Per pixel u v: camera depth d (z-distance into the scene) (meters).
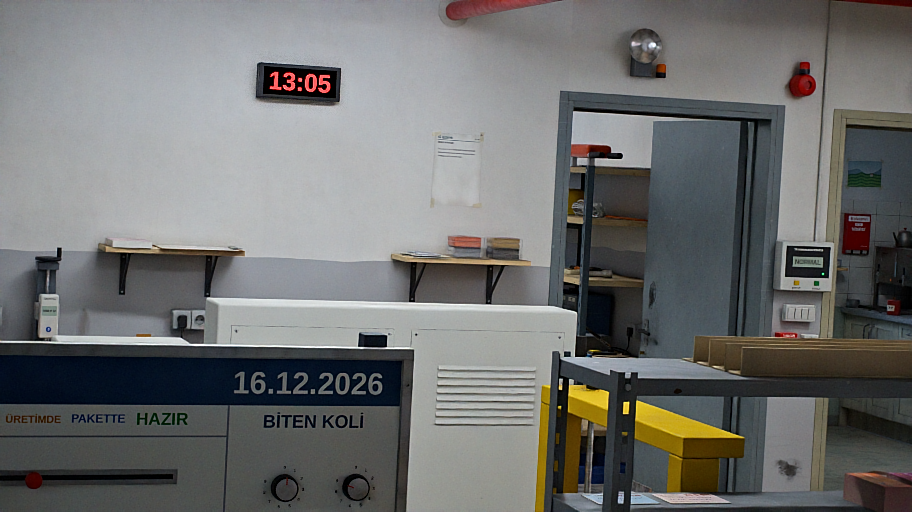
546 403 4.046
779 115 7.994
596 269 9.740
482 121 7.561
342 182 7.388
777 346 3.193
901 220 13.626
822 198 8.094
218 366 2.885
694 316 8.595
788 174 8.032
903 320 12.706
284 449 2.929
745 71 7.931
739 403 8.183
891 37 8.150
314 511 2.952
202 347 2.872
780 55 7.980
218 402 2.889
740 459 8.158
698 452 3.391
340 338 4.969
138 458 2.855
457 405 5.089
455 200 7.546
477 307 5.161
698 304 8.559
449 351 5.072
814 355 3.147
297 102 7.306
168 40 7.125
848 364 3.170
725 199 8.332
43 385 2.801
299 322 4.931
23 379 2.790
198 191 7.203
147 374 2.850
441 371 5.068
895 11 8.147
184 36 7.144
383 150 7.434
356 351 2.953
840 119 8.092
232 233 7.258
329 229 7.384
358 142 7.398
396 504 2.993
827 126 8.078
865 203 13.519
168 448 2.869
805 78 7.940
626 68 7.752
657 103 7.804
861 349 3.247
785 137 8.015
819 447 8.170
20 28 6.944
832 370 3.160
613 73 7.734
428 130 7.489
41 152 7.000
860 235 13.472
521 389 5.148
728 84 7.910
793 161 8.036
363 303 5.093
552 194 7.683
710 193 8.478
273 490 2.911
